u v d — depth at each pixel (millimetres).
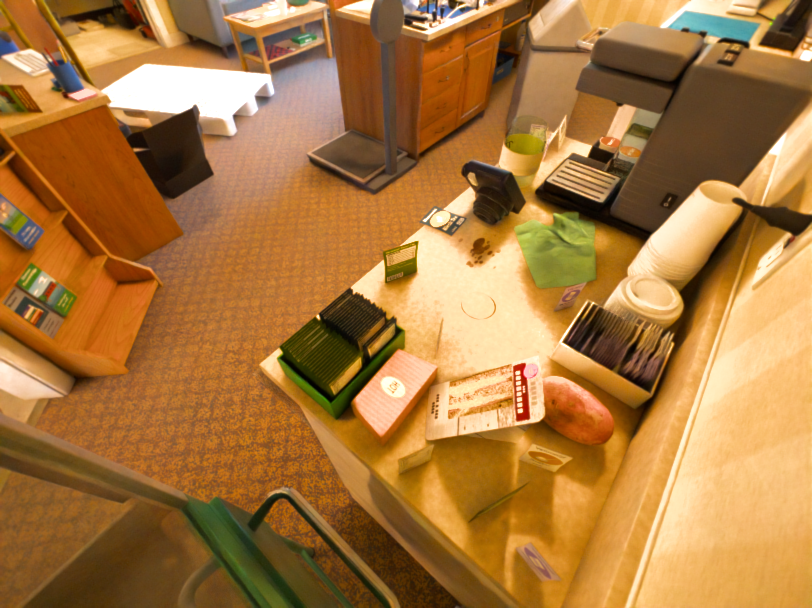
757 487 256
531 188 839
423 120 2304
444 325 603
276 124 2874
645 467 393
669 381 484
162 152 2054
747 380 351
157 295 1800
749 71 504
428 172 2463
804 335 310
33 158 1436
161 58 3730
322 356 482
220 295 1800
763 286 445
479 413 446
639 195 675
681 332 566
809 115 719
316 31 4253
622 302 569
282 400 1471
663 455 381
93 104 1492
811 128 653
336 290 1821
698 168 593
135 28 4291
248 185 2370
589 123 2887
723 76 512
